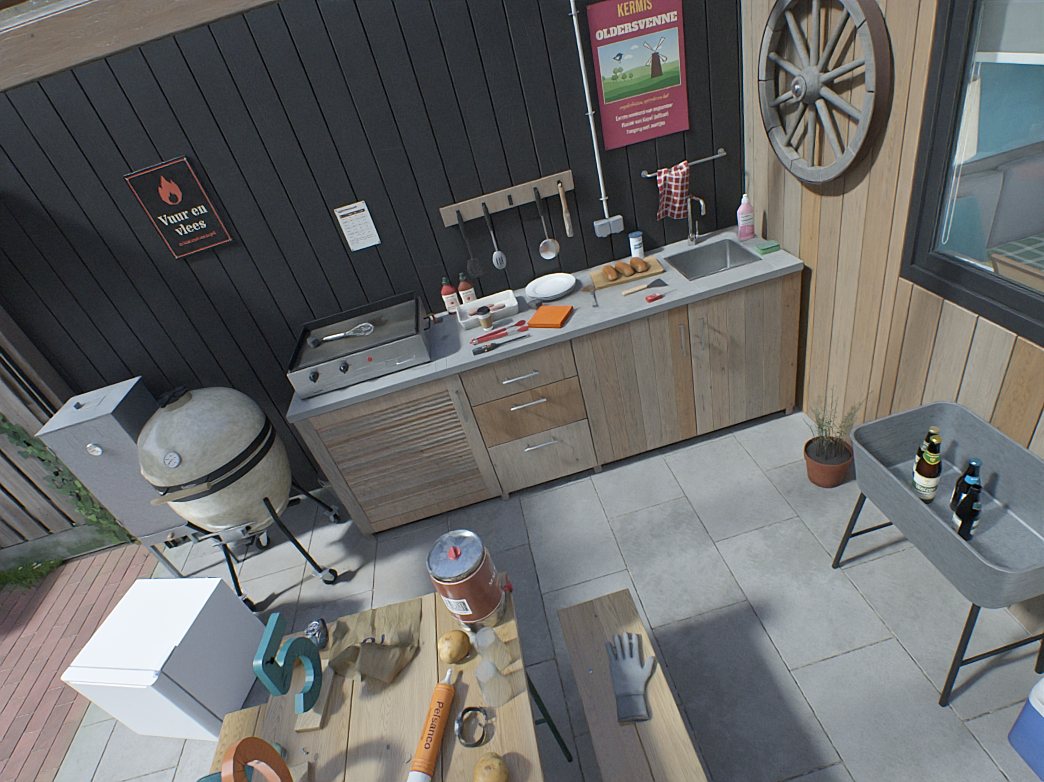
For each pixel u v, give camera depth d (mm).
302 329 2688
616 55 2371
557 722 1936
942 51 1495
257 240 2543
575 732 1894
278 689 1240
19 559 3353
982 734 1596
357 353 2379
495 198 2601
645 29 2334
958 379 1789
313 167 2417
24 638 2923
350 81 2264
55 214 2340
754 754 1709
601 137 2549
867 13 1628
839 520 2318
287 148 2359
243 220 2485
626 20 2304
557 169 2594
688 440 2940
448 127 2421
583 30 2303
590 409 2645
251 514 2394
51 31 1611
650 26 2332
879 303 2064
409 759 1223
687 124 2573
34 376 2586
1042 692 1379
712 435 2926
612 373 2553
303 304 2743
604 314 2435
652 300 2417
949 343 1783
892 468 1861
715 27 2375
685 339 2518
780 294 2471
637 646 1599
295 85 2239
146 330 2681
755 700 1836
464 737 1236
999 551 1534
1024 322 1499
